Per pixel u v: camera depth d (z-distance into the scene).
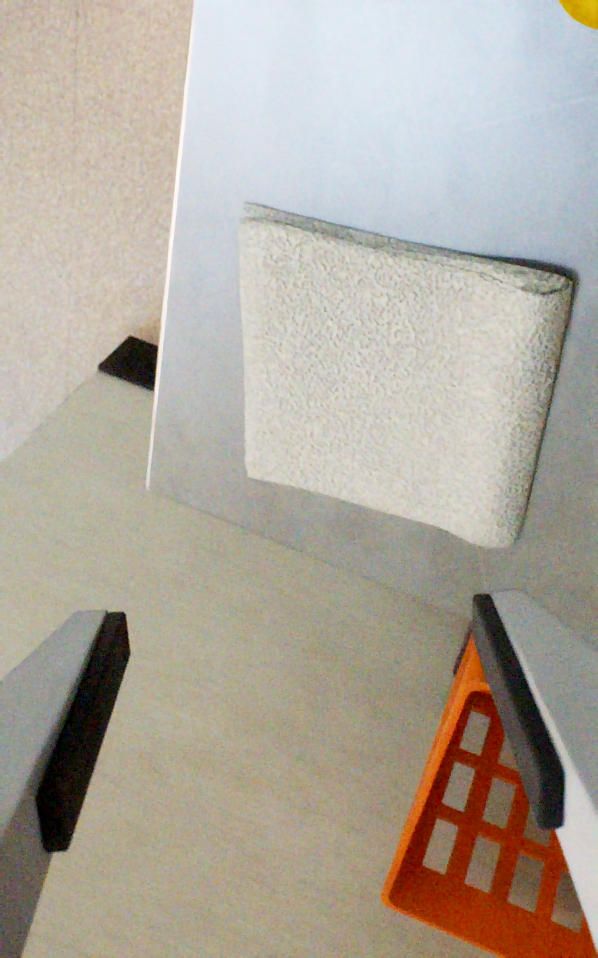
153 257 1.635
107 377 1.657
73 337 1.797
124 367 1.673
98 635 0.103
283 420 0.543
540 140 0.418
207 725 1.187
